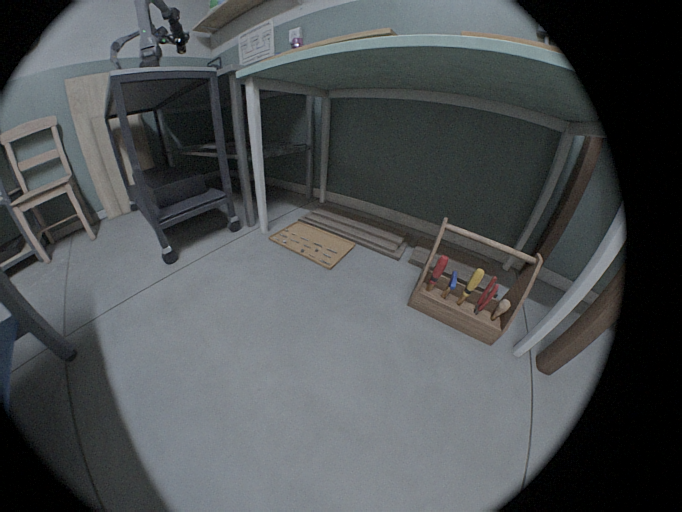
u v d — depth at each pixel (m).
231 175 2.105
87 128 0.989
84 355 0.449
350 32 0.771
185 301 0.674
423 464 0.269
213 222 1.184
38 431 0.222
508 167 0.634
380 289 0.714
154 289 0.717
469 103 0.593
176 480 0.251
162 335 0.552
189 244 0.987
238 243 0.985
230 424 0.366
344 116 1.061
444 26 0.511
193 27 1.138
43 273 0.763
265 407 0.403
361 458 0.302
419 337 0.536
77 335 0.502
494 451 0.242
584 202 0.425
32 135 0.725
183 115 1.559
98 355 0.460
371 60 0.431
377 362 0.487
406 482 0.247
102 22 0.701
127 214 1.384
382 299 0.673
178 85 0.750
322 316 0.626
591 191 0.387
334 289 0.723
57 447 0.216
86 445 0.252
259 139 0.791
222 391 0.430
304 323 0.606
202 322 0.603
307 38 0.920
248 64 1.275
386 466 0.281
